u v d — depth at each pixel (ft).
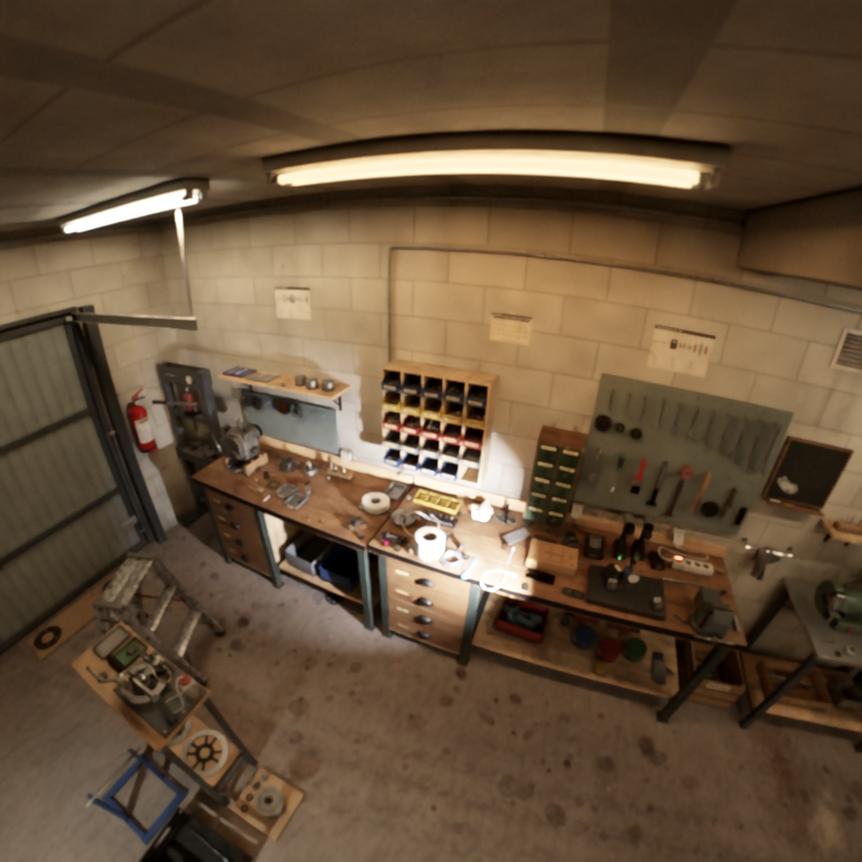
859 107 1.088
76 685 6.314
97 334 7.700
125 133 2.035
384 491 8.533
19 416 6.710
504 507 7.968
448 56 1.404
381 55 1.402
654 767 5.464
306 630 8.380
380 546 6.940
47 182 2.854
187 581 9.333
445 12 1.055
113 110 1.627
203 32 1.073
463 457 7.300
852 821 3.981
